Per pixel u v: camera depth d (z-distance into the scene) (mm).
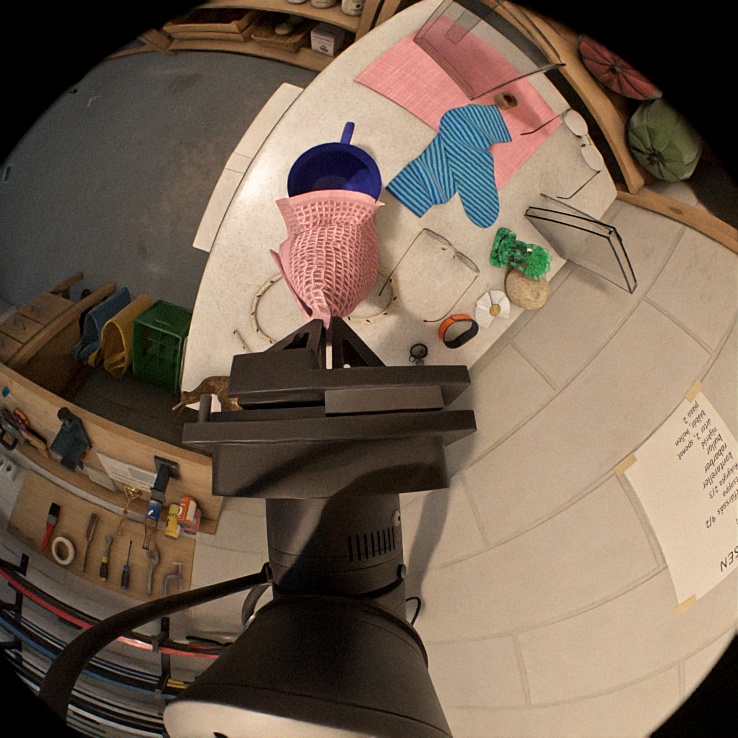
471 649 318
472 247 330
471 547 451
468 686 260
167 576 602
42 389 310
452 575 456
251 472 72
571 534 287
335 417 75
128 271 779
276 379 79
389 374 81
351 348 117
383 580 70
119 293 791
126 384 1012
